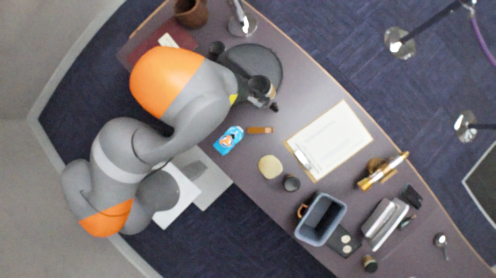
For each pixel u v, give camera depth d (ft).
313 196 3.544
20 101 6.051
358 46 6.154
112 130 1.406
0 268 3.704
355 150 3.439
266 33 3.463
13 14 4.310
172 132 6.719
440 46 5.894
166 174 4.108
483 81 5.806
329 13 6.161
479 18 5.688
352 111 3.416
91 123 6.954
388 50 6.064
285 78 3.481
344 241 3.519
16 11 4.307
